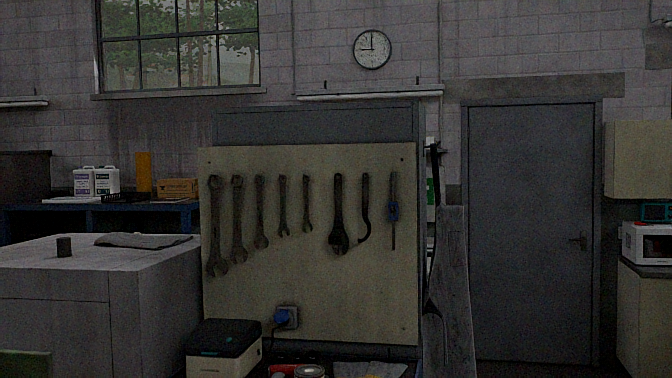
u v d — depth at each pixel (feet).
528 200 14.915
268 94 16.175
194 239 8.186
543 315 15.061
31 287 6.477
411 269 6.827
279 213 7.123
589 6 14.241
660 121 13.266
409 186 6.755
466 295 7.491
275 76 16.091
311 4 15.715
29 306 6.503
